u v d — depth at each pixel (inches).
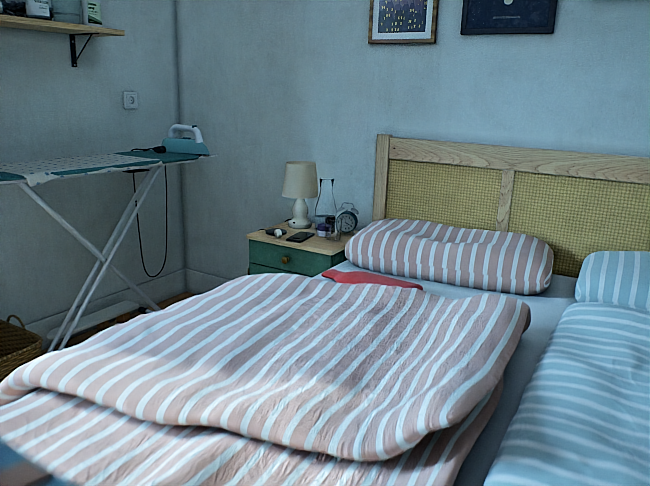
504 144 82.11
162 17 106.23
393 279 68.60
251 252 93.22
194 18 106.87
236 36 102.71
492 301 51.75
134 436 35.49
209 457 32.38
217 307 52.21
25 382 39.35
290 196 94.90
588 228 76.84
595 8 72.00
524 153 78.72
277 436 33.48
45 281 93.75
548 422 34.94
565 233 78.60
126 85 101.64
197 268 122.03
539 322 60.63
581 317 51.17
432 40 83.28
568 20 73.97
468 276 70.22
